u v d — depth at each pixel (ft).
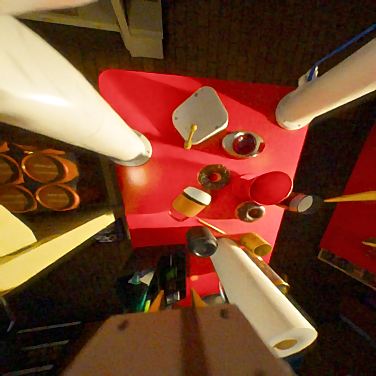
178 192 0.996
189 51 2.785
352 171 4.230
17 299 4.474
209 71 2.957
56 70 0.239
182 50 2.764
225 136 0.819
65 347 3.963
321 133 3.844
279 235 5.107
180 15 2.573
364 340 7.126
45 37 2.411
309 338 0.529
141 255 0.996
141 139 0.800
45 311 4.511
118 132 0.461
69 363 3.842
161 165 0.907
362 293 5.834
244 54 2.935
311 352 6.657
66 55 2.552
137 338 0.180
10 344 3.152
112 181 1.115
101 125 0.370
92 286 4.731
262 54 2.981
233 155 0.867
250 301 0.607
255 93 0.829
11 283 0.389
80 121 0.310
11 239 0.432
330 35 3.031
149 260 0.934
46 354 3.933
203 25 2.671
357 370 6.023
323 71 3.279
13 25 0.200
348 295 5.608
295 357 2.668
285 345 0.543
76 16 2.084
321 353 6.616
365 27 3.071
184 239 1.163
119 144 0.518
